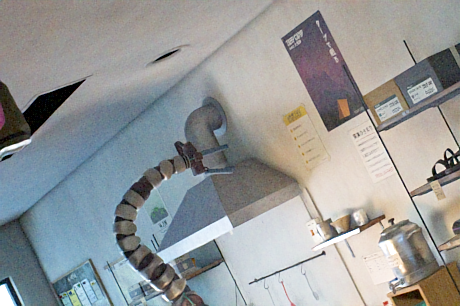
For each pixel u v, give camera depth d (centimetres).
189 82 569.2
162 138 612.2
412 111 387.9
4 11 303.7
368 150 473.7
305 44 482.3
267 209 507.5
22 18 319.2
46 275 826.5
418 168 452.8
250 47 515.9
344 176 493.8
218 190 516.9
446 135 433.0
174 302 434.7
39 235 809.1
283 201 514.1
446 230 452.7
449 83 375.0
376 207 483.6
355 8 448.8
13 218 818.5
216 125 554.5
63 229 769.2
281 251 554.4
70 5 331.2
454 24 408.9
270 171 533.2
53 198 763.8
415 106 385.8
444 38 415.5
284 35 492.2
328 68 475.6
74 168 711.0
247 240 576.5
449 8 408.1
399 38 434.7
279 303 573.6
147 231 667.1
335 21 461.4
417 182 456.4
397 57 439.4
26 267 823.8
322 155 500.9
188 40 478.9
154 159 628.1
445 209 448.6
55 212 769.8
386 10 434.9
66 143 591.6
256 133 537.1
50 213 777.6
